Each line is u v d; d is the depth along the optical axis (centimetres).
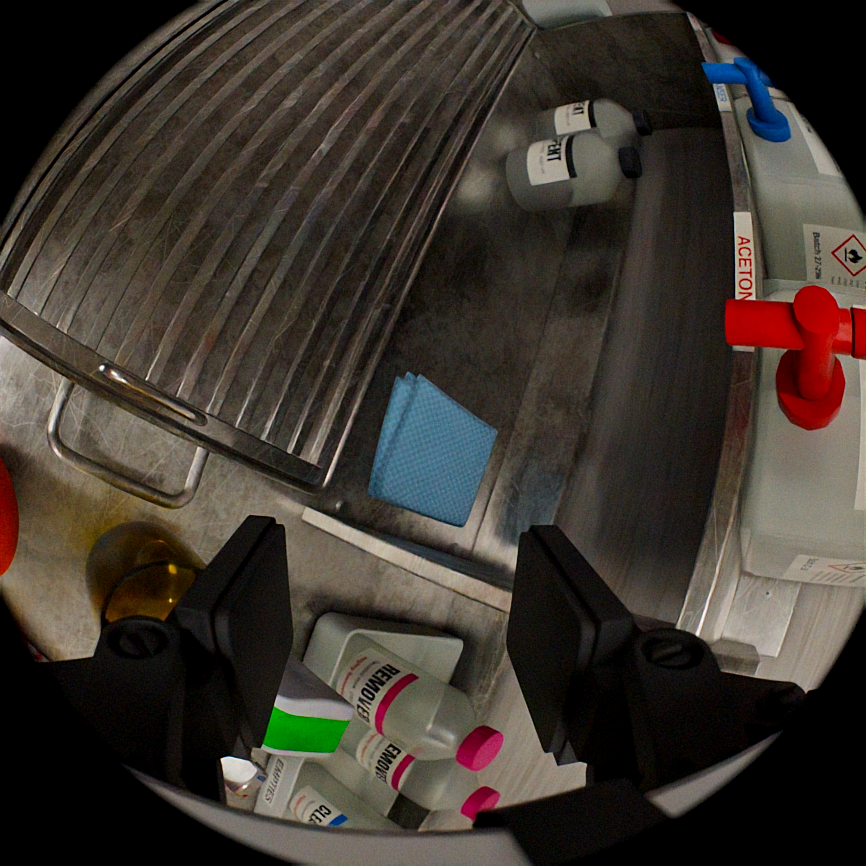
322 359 32.8
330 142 27.7
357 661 32.4
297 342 31.2
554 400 49.3
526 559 8.8
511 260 48.7
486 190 44.8
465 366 44.6
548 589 7.3
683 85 44.5
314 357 32.3
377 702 29.0
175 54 18.8
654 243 51.2
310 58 27.8
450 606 46.4
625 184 55.3
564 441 46.6
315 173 30.3
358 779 37.9
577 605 6.3
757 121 20.2
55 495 19.7
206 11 17.6
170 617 6.0
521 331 51.0
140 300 22.8
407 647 41.6
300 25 23.6
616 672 5.5
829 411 13.7
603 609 5.9
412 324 39.2
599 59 47.2
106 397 19.3
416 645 42.5
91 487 21.6
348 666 32.2
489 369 47.3
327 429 30.4
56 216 15.7
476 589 22.0
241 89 24.6
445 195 36.1
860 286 21.2
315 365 32.4
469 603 45.3
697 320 44.0
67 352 17.7
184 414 20.4
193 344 25.7
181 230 24.0
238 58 23.6
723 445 17.0
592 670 5.6
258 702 6.2
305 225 27.4
